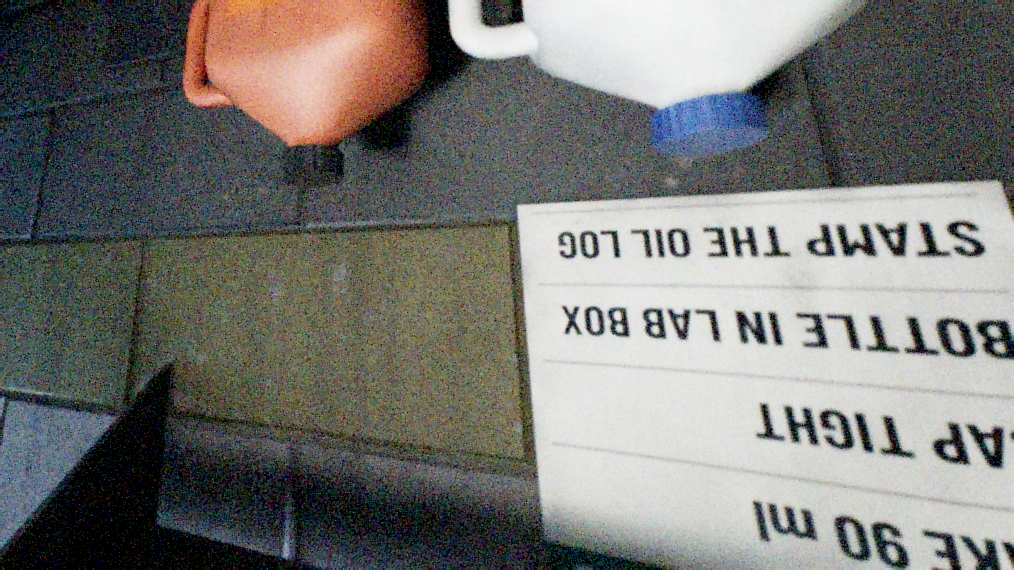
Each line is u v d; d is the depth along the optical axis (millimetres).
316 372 503
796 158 386
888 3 387
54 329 667
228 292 569
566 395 406
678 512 362
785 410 352
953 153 354
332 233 532
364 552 446
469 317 455
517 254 454
